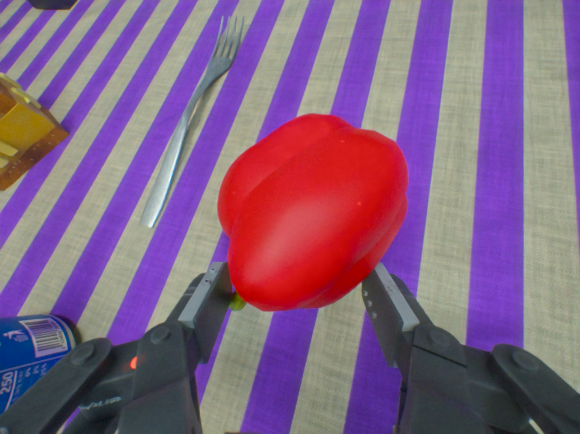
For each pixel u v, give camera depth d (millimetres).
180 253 147
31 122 176
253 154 85
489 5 173
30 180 188
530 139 136
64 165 188
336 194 66
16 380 102
